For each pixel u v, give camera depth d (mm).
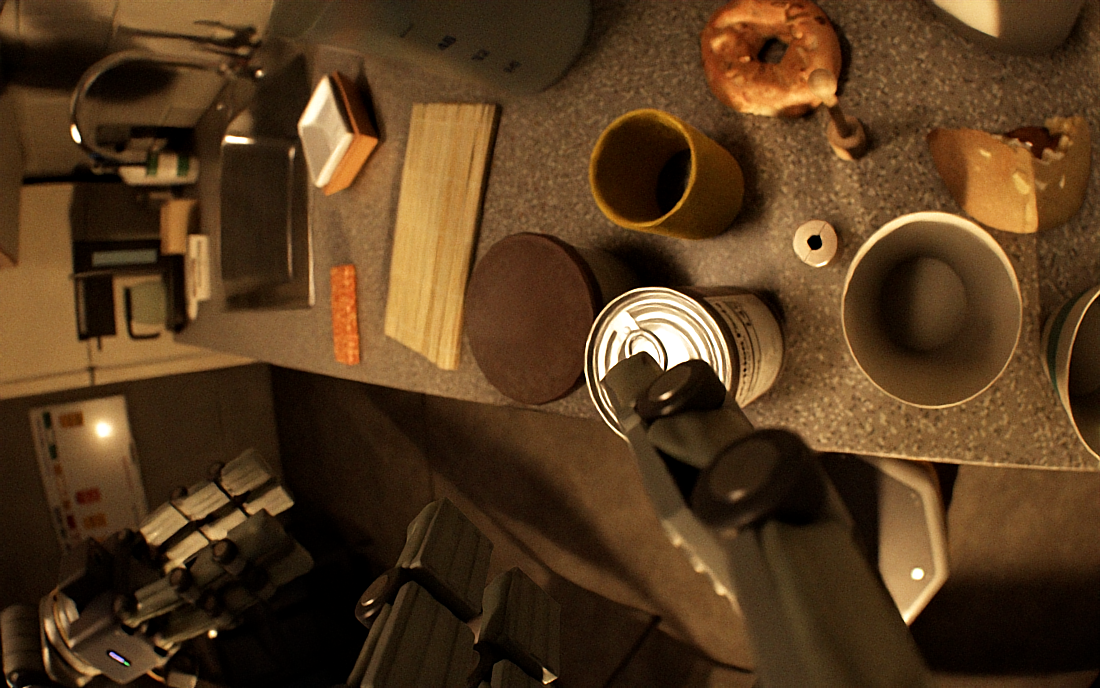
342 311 582
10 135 676
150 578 239
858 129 223
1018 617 747
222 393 2841
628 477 1445
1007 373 204
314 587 2692
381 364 563
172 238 1027
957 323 219
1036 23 131
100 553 213
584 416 390
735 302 246
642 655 1470
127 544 239
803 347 282
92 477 2126
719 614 1288
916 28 206
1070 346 124
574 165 371
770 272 290
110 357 1343
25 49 465
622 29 329
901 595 757
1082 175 148
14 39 418
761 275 294
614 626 1531
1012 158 168
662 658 1422
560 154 378
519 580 126
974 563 842
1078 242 167
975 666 808
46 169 1064
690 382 80
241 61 697
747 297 270
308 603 2753
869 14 222
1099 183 151
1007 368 204
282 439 3129
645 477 68
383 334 554
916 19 205
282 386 3009
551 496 1642
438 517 116
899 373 199
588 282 276
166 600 204
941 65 203
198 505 264
